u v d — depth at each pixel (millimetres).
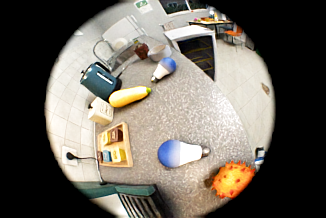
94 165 265
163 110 246
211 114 183
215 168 125
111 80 368
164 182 159
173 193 133
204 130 177
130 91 273
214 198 79
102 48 783
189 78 251
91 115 260
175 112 228
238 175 55
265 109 494
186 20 1280
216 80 1115
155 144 215
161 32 1608
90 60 520
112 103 292
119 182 202
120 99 280
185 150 139
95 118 280
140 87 270
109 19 797
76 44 310
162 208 92
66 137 188
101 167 267
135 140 247
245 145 106
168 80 284
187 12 1055
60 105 197
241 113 760
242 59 929
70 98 278
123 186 150
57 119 163
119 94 279
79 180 129
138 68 415
